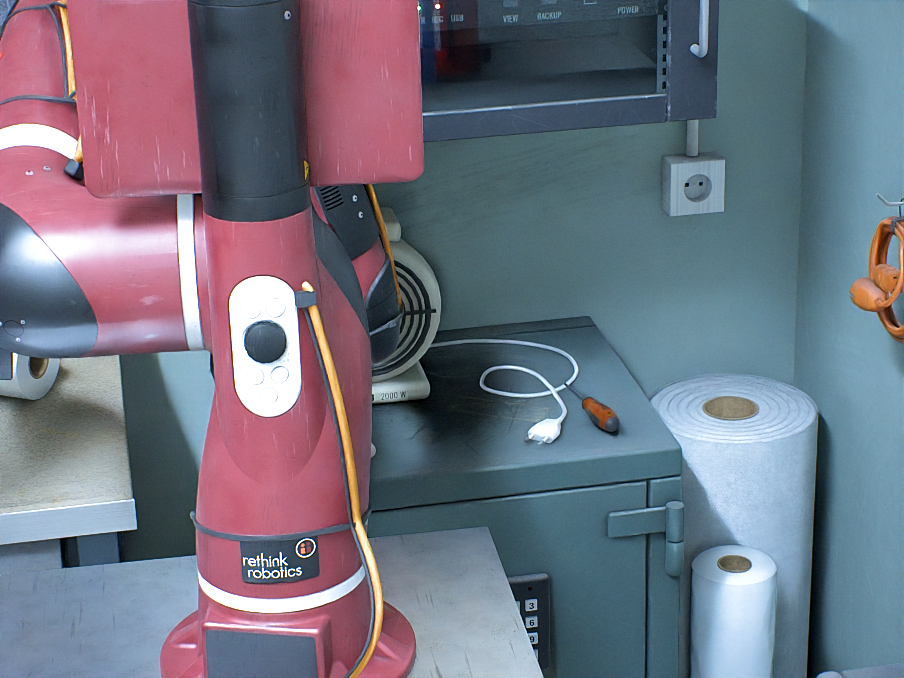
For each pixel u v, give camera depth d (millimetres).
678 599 2416
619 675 2442
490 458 2322
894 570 2528
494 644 1646
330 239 1572
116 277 1516
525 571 2362
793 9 2631
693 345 2787
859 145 2502
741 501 2601
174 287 1521
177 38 1450
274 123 1429
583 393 2487
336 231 1942
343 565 1556
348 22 1457
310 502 1524
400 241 2420
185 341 1556
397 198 2623
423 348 2450
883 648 2593
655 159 2672
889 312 2323
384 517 2299
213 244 1473
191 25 1418
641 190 2685
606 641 2420
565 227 2684
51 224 1525
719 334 2789
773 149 2700
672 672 2453
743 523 2614
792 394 2711
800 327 2786
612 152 2657
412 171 1508
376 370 2448
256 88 1414
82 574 1776
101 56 1450
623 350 2769
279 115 1429
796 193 2731
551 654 2412
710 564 2526
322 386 1516
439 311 2440
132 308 1525
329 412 1525
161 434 2683
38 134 1644
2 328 1527
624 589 2397
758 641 2513
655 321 2762
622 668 2439
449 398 2484
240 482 1520
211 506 1542
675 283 2746
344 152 1494
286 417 1499
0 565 1956
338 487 1537
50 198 1548
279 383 1490
